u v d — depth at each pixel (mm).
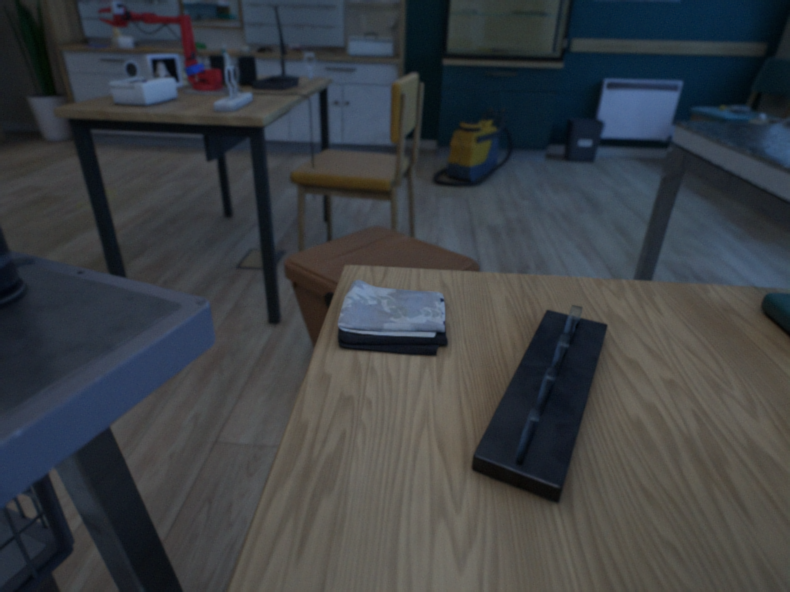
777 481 356
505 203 3291
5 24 4388
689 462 369
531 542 309
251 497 1242
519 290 597
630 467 363
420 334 490
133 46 4269
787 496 345
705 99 4269
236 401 1548
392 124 1918
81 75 4149
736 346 504
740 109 3879
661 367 470
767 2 3933
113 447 435
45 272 356
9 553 544
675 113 4333
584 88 4292
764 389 446
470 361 470
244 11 4149
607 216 3116
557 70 3928
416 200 3299
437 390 432
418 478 349
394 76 3983
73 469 413
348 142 4241
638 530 319
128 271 2296
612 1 3996
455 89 4058
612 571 294
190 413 1495
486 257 2533
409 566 293
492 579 288
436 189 3525
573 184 3714
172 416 1482
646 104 4239
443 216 3044
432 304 545
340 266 1345
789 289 617
